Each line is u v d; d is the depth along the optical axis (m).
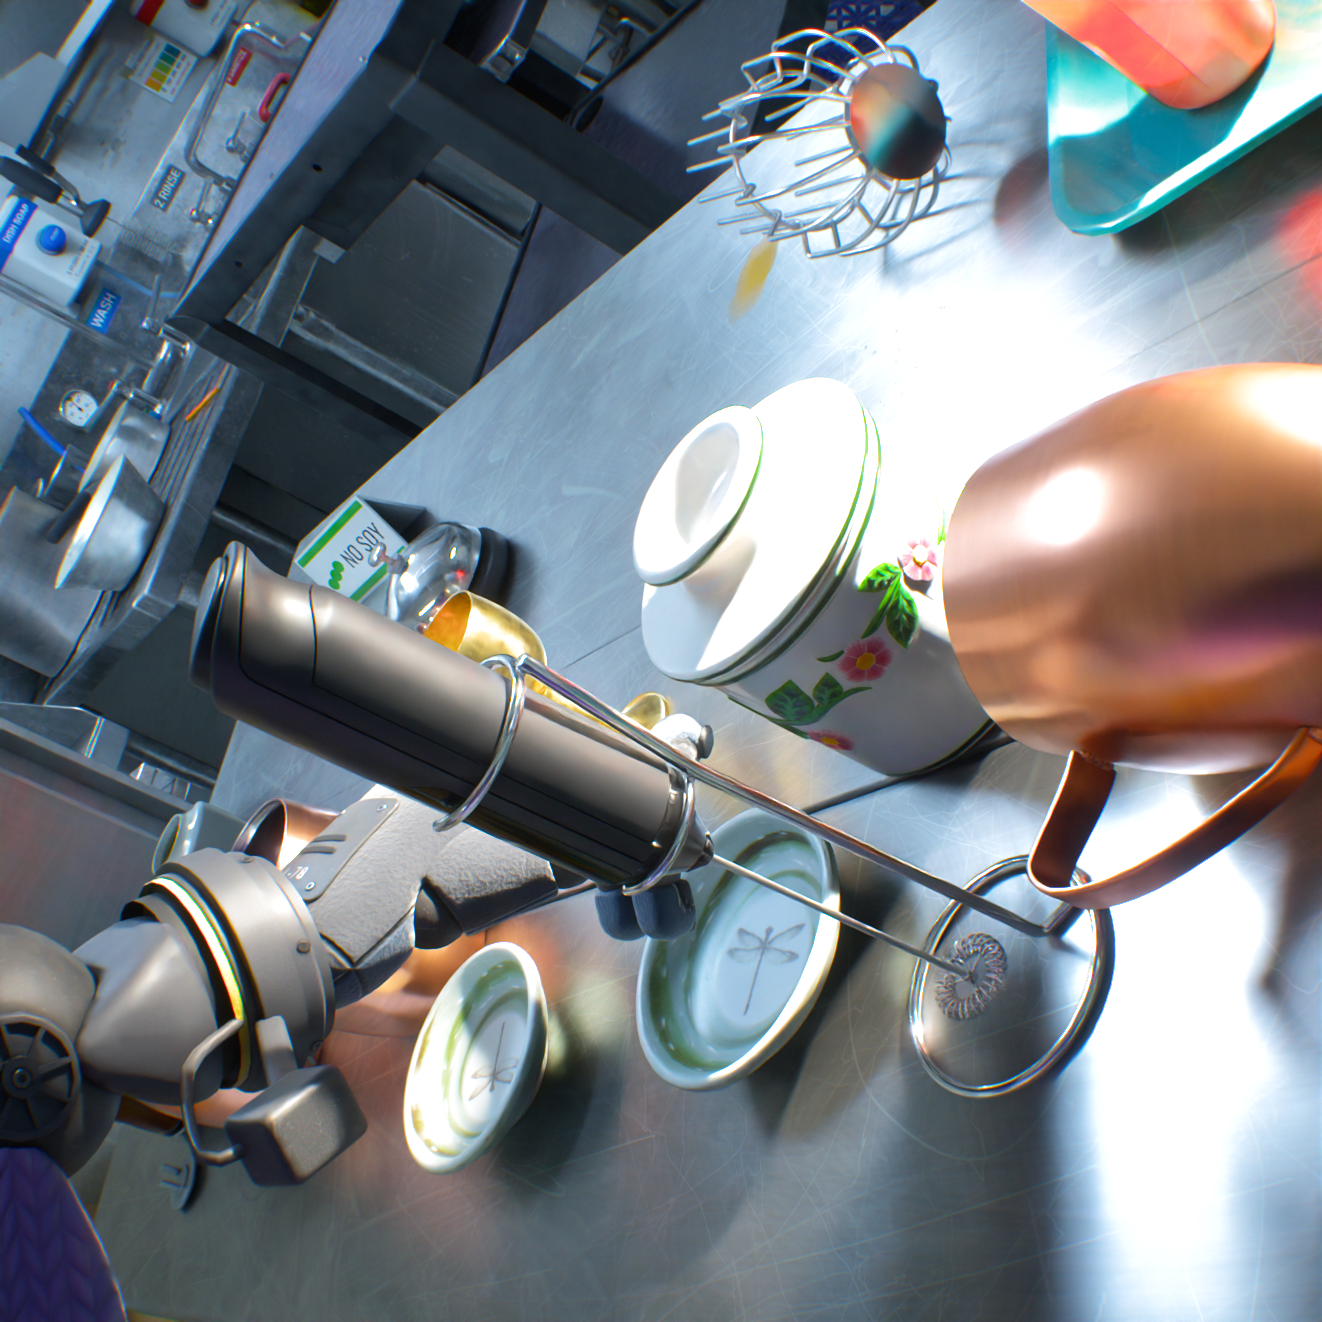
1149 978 0.371
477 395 1.049
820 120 0.774
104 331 2.686
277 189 1.461
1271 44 0.478
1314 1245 0.298
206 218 2.762
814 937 0.475
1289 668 0.296
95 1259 0.339
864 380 0.619
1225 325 0.449
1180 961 0.365
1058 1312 0.346
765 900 0.506
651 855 0.344
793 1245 0.433
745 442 0.434
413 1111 0.619
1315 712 0.302
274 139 1.703
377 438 1.831
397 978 0.643
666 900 0.451
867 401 0.610
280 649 0.301
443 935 0.407
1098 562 0.317
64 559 2.112
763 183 0.798
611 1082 0.549
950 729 0.458
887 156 0.587
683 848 0.352
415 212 2.390
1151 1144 0.347
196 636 0.300
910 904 0.459
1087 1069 0.374
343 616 0.310
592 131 2.042
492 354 1.946
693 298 0.806
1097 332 0.502
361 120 1.351
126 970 0.355
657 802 0.342
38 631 2.211
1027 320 0.540
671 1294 0.467
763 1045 0.448
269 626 0.300
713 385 0.737
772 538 0.435
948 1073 0.414
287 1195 0.740
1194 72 0.474
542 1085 0.587
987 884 0.435
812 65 1.607
